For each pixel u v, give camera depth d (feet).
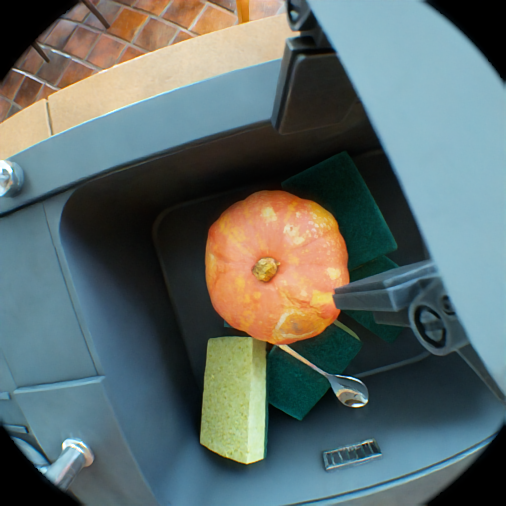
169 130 0.692
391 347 1.398
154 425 0.976
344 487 0.848
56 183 0.717
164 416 1.061
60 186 0.718
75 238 0.834
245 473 1.019
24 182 0.720
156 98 0.684
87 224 0.889
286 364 1.199
